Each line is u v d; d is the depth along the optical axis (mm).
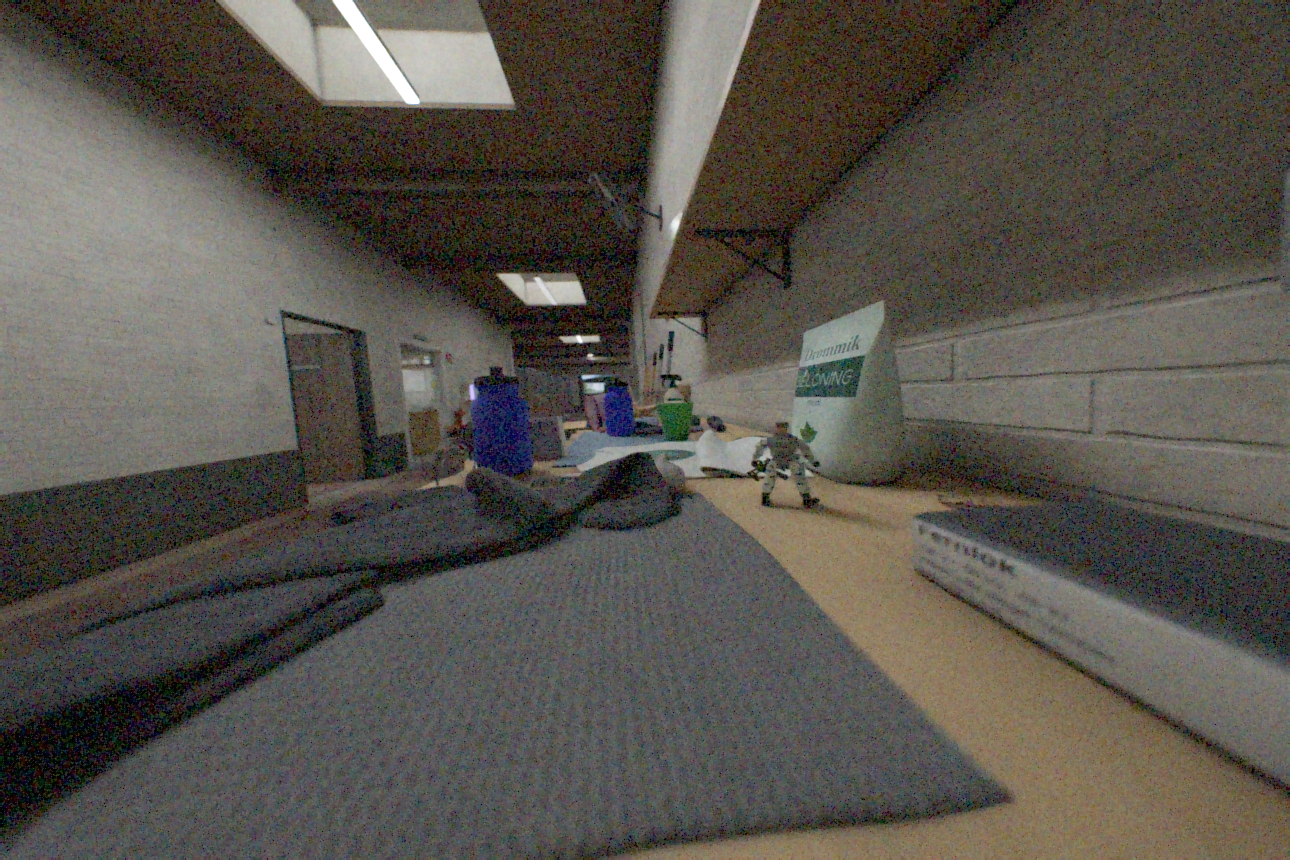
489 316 7337
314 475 3612
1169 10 216
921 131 388
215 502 2217
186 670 119
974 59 328
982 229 333
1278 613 93
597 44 1881
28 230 1580
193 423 2134
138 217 1954
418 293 4717
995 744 94
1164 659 96
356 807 85
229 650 128
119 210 1880
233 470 2333
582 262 4620
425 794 87
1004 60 304
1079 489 276
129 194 1924
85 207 1758
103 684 104
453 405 5466
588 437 855
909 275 418
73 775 95
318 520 2411
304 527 2278
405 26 2203
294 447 2777
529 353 13961
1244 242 196
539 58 1945
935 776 86
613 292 6320
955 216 357
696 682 118
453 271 4627
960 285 358
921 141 389
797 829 78
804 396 439
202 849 78
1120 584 109
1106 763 88
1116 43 238
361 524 248
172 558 1868
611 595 172
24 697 97
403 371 8462
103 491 1747
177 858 76
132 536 1837
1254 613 93
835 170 506
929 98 376
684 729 101
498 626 151
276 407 2656
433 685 121
